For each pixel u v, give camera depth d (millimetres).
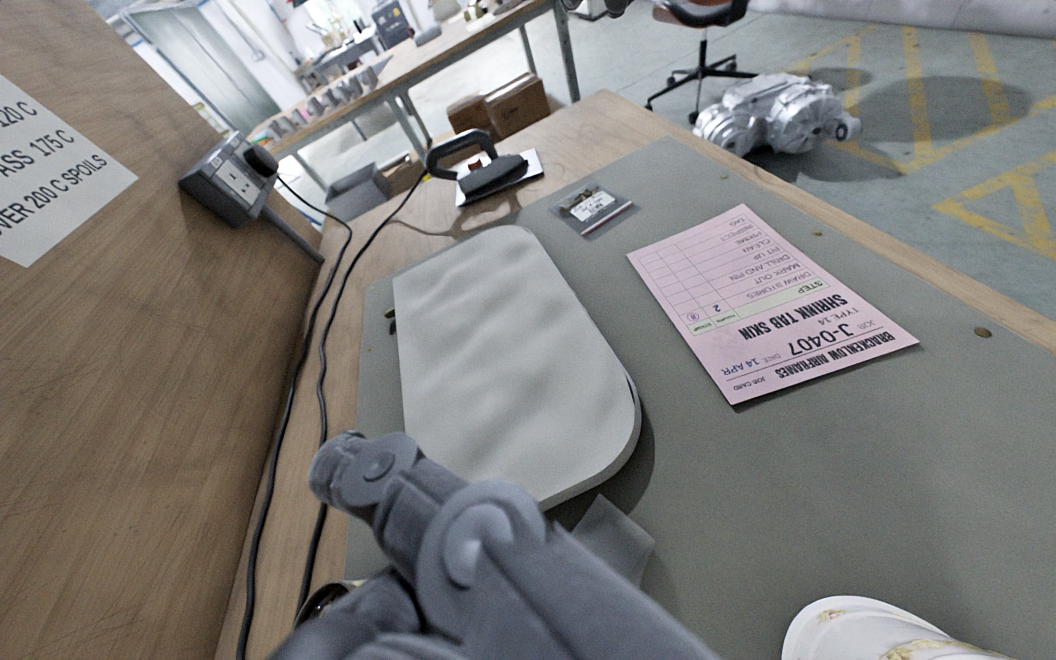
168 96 537
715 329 315
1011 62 1421
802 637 183
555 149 646
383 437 82
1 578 224
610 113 654
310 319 583
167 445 340
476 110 2329
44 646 228
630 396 291
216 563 336
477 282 460
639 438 284
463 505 58
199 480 353
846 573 200
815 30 2108
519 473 285
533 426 309
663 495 255
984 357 236
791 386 267
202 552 329
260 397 461
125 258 377
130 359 342
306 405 464
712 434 267
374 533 66
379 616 51
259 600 322
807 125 1369
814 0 2172
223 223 531
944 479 208
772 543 218
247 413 434
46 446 266
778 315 303
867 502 214
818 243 332
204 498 350
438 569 51
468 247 518
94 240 357
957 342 246
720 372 289
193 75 3589
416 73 1625
